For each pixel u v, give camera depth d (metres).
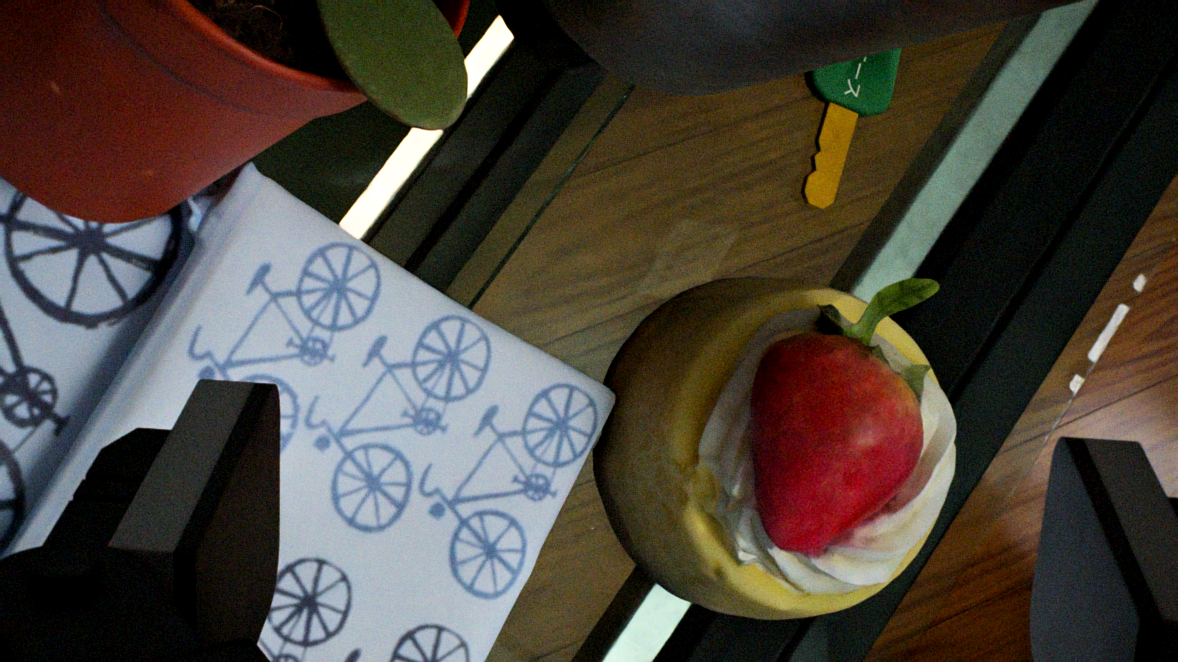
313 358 0.457
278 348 0.454
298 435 0.459
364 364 0.461
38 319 0.444
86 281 0.448
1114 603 0.168
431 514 0.470
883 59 0.529
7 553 0.437
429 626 0.467
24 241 0.443
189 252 0.457
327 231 0.456
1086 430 1.673
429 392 0.467
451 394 0.469
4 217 0.441
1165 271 1.705
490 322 0.475
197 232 0.448
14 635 0.146
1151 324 1.698
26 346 0.443
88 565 0.153
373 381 0.462
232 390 0.190
